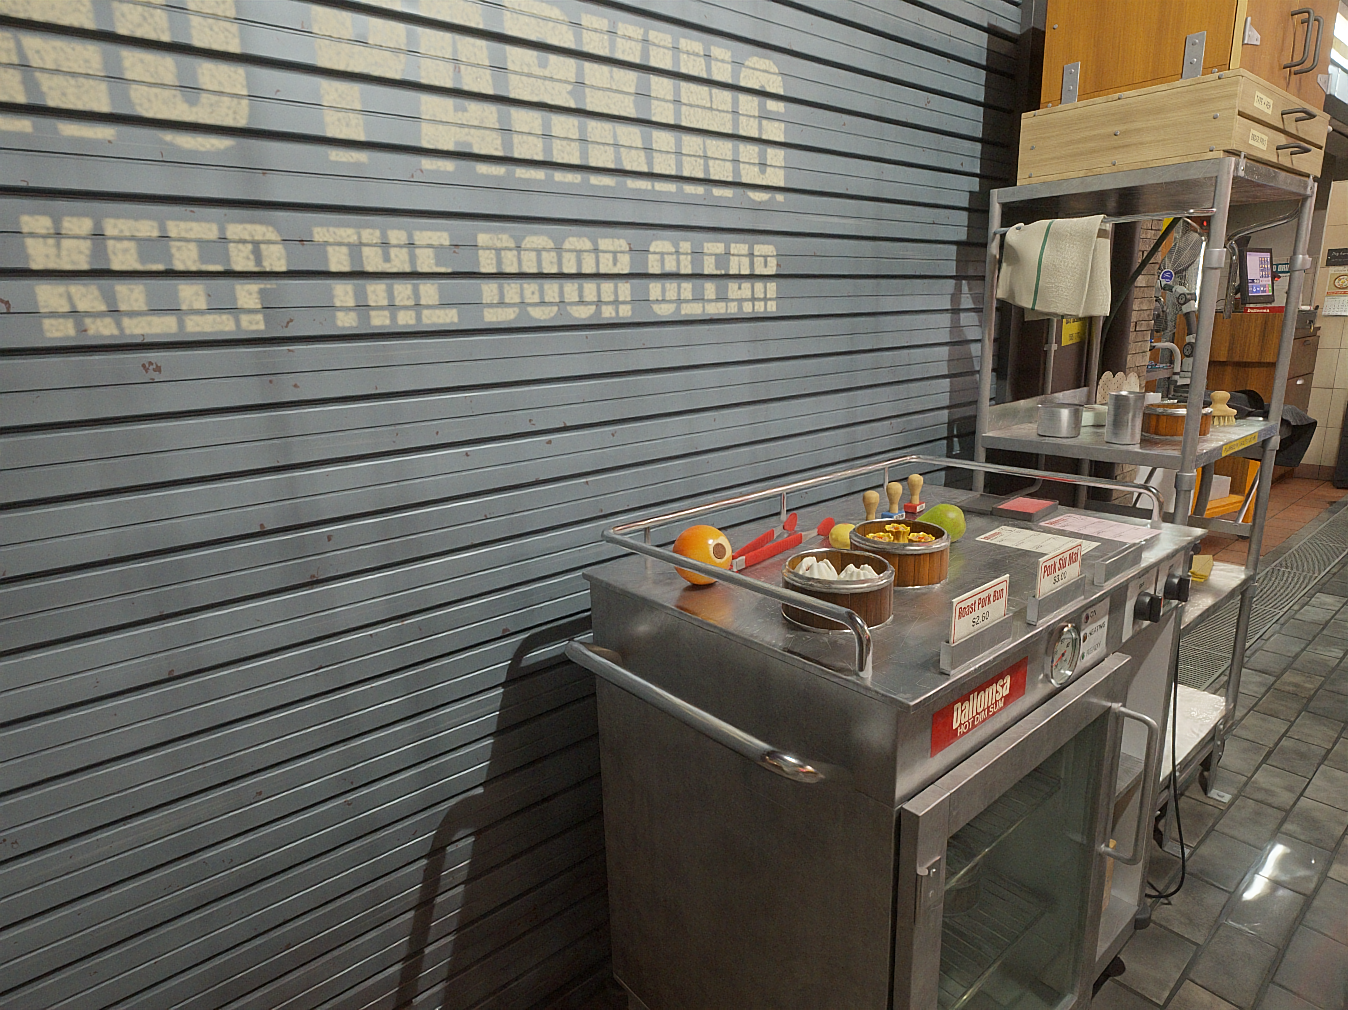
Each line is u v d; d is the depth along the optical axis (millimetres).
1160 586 1192
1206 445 1607
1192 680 2594
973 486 1859
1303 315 4777
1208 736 1924
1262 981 1458
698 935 1088
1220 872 1732
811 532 1226
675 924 1128
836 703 814
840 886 858
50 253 799
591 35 1150
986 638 821
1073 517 1332
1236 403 2013
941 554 1021
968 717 850
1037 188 1630
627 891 1216
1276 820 1899
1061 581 934
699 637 967
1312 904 1636
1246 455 1940
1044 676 966
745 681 916
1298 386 4964
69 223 805
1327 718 2343
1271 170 1529
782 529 1274
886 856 799
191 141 860
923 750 799
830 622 888
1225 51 1370
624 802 1174
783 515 1370
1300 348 4844
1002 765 867
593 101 1170
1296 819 1898
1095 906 1160
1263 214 6825
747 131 1375
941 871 812
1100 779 1093
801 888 907
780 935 952
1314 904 1636
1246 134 1411
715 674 956
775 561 1151
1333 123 3814
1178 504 1535
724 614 958
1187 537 1206
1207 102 1389
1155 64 1451
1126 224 2110
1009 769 881
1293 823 1885
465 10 1027
